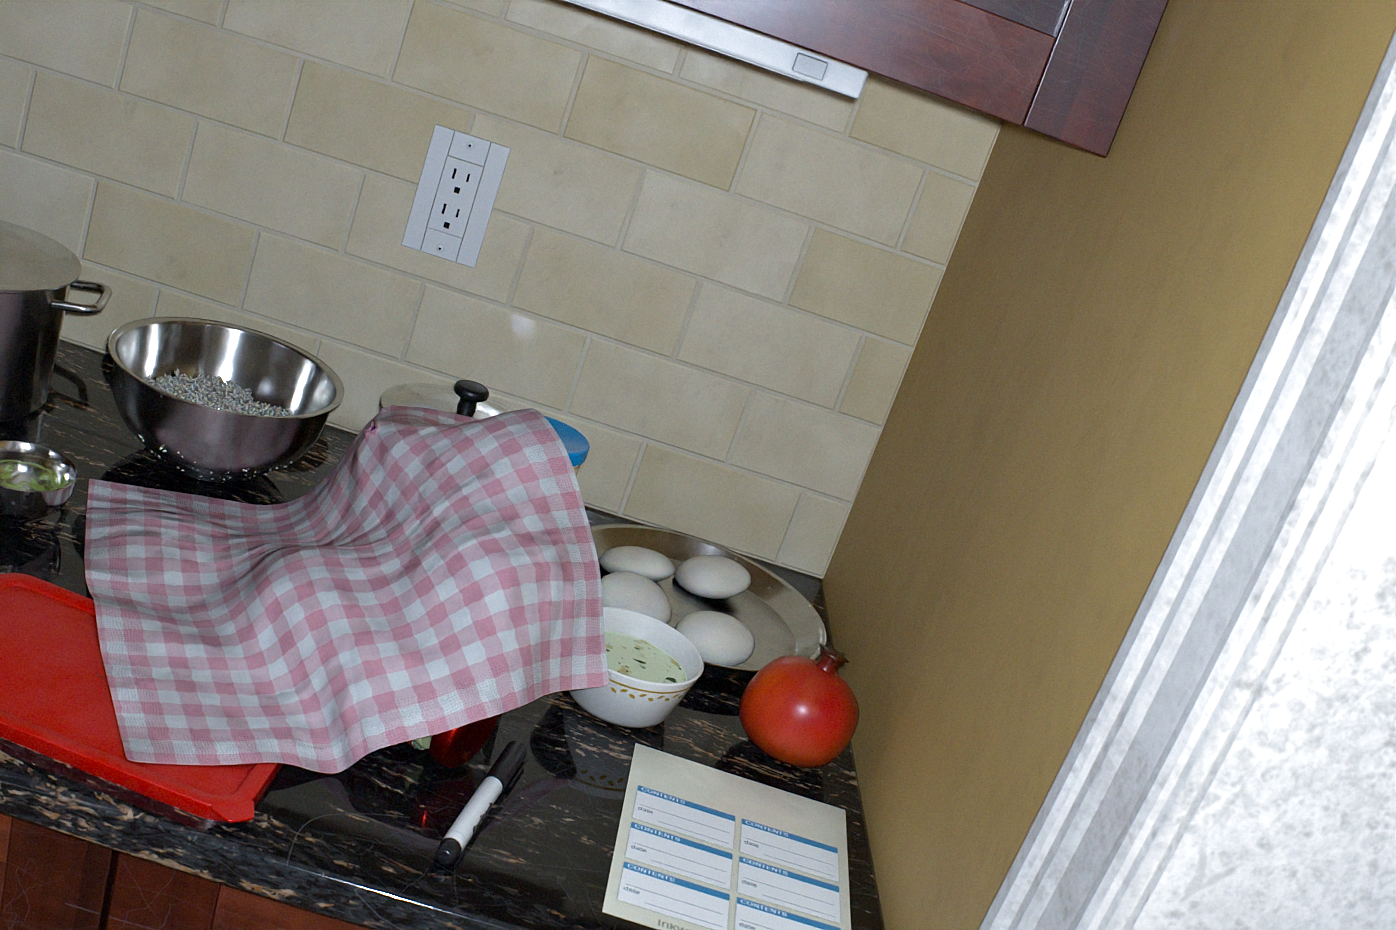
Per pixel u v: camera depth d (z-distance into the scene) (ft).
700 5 3.132
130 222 4.337
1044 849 2.345
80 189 4.299
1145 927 2.092
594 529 4.357
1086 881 2.200
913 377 4.424
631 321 4.472
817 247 4.405
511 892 2.824
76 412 4.044
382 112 4.245
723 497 4.669
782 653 4.162
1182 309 2.622
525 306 4.451
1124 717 2.231
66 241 4.352
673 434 4.596
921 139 4.298
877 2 3.134
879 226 4.385
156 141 4.257
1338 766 2.006
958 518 3.564
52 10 4.117
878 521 4.308
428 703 3.047
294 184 4.312
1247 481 2.074
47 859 2.764
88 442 3.907
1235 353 2.358
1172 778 2.055
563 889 2.887
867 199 4.357
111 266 4.382
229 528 3.707
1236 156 2.575
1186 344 2.560
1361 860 2.063
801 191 4.347
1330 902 2.087
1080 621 2.652
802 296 4.455
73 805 2.626
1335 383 1.934
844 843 3.376
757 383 4.544
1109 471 2.735
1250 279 2.381
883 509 4.294
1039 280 3.503
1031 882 2.362
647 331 4.483
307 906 2.704
